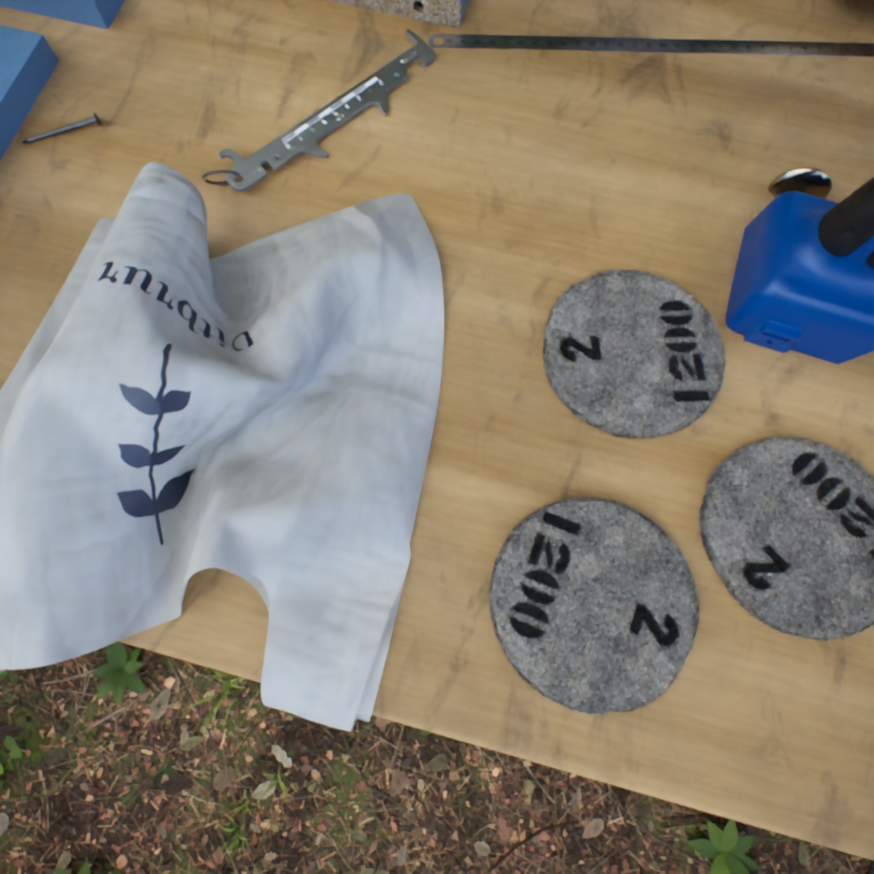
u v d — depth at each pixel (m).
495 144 0.357
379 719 0.948
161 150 0.352
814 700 0.265
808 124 0.365
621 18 0.390
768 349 0.318
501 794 0.918
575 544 0.277
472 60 0.377
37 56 0.355
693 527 0.288
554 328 0.312
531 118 0.363
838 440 0.303
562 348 0.308
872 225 0.256
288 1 0.390
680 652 0.263
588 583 0.272
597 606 0.268
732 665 0.269
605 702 0.256
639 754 0.257
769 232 0.305
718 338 0.311
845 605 0.270
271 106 0.363
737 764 0.257
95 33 0.379
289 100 0.365
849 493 0.287
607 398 0.300
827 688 0.267
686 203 0.346
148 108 0.361
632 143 0.359
